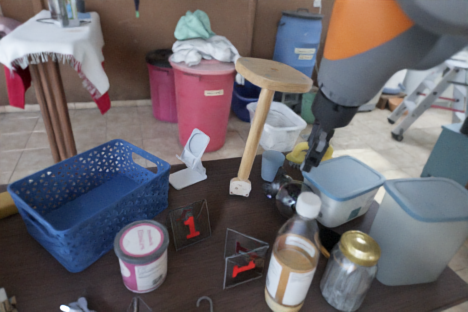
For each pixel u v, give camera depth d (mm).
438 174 2253
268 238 664
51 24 1977
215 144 2439
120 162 788
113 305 505
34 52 1503
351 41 379
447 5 210
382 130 3141
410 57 370
